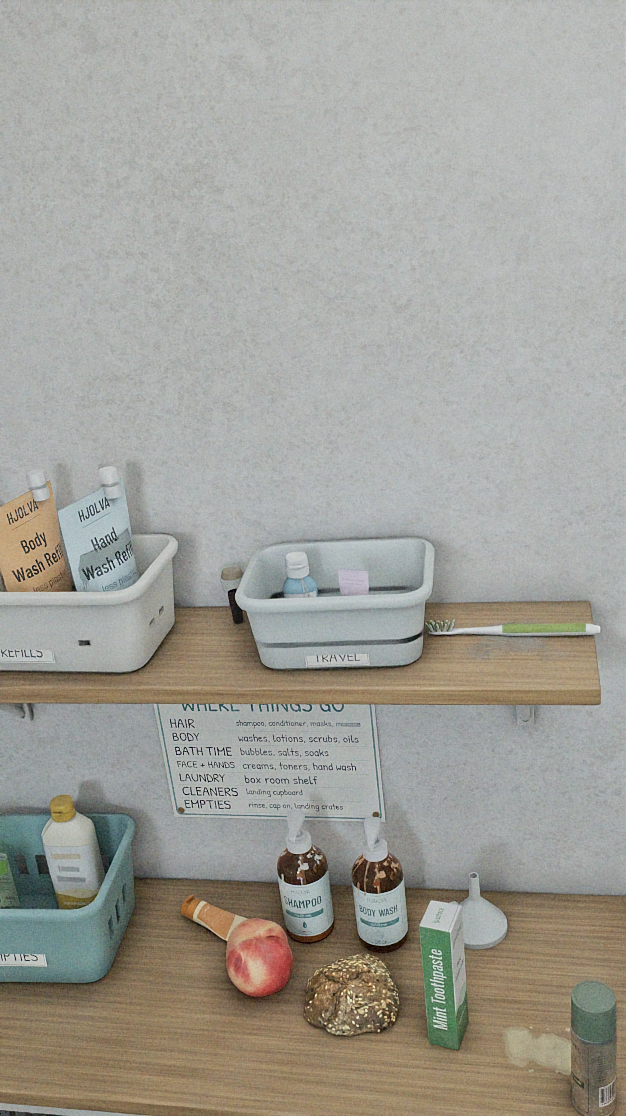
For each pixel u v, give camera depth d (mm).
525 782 1407
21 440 1334
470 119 1097
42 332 1272
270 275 1197
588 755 1374
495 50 1067
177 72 1128
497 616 1271
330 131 1125
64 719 1498
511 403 1208
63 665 1243
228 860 1549
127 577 1265
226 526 1333
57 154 1184
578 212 1115
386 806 1462
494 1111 1169
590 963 1346
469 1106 1178
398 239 1157
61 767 1534
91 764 1522
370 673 1179
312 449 1272
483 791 1425
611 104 1069
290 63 1105
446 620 1241
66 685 1226
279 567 1296
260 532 1328
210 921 1462
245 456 1290
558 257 1136
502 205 1125
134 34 1120
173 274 1216
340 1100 1202
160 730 1473
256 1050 1277
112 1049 1301
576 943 1379
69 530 1204
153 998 1369
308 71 1105
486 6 1053
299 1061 1256
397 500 1279
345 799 1466
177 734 1471
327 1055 1260
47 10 1126
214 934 1462
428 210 1140
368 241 1164
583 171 1098
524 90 1077
